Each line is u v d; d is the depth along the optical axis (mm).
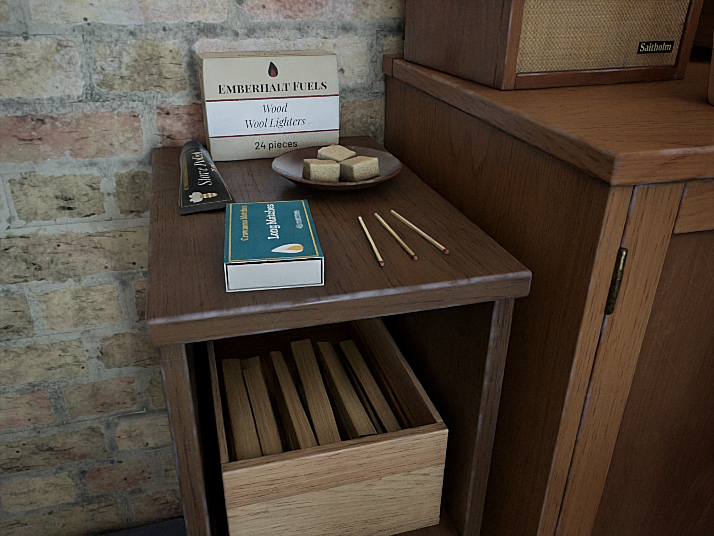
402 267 446
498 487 586
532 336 494
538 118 446
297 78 661
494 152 521
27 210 723
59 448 872
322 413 662
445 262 455
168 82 703
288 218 470
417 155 693
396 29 752
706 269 452
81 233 751
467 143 568
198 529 477
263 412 661
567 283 439
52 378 823
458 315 531
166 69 696
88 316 801
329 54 668
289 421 657
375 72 769
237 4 691
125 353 837
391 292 417
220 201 547
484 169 541
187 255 458
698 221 418
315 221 523
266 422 648
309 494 529
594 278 412
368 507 558
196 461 447
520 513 548
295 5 705
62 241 748
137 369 857
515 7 510
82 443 880
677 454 545
